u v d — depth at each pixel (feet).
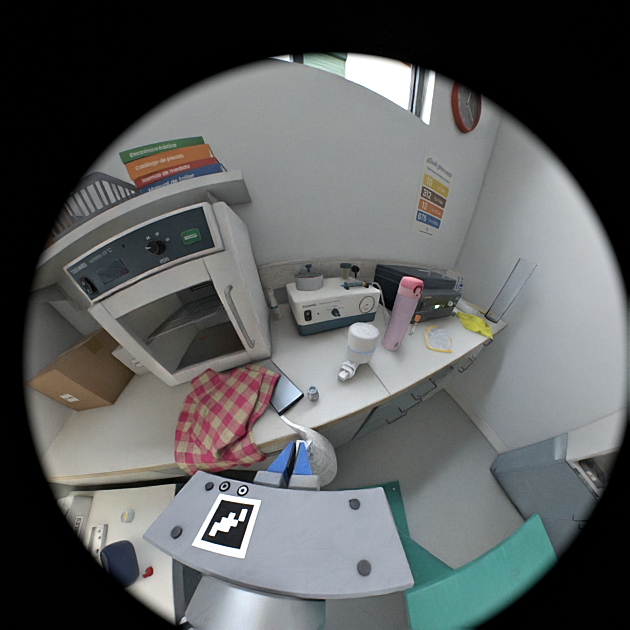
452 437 2.948
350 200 1.308
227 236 0.519
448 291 1.538
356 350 0.928
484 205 1.426
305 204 1.221
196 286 1.117
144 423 0.656
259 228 1.251
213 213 0.417
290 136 0.629
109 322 0.387
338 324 1.451
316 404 0.884
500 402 2.361
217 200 0.735
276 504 0.184
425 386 1.874
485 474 2.077
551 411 1.242
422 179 1.179
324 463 0.648
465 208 1.607
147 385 0.922
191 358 1.056
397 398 1.530
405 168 1.056
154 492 0.587
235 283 0.662
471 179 1.155
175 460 0.530
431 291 1.413
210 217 0.398
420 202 1.459
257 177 0.850
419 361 1.150
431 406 3.708
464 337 1.459
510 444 2.057
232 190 0.663
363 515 0.167
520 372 1.858
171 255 0.415
